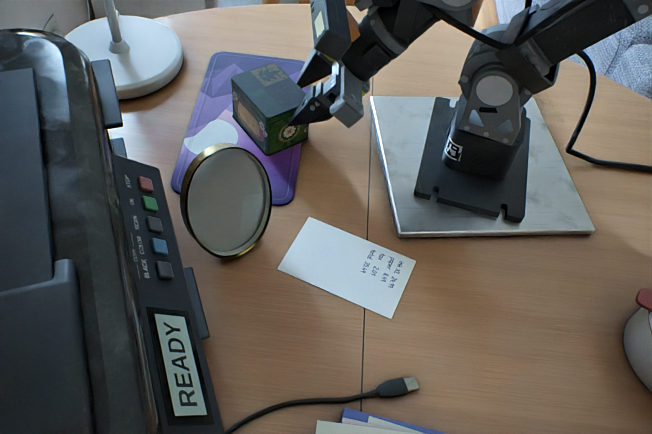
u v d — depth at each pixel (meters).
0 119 0.410
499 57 0.557
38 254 0.346
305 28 0.877
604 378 0.559
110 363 0.320
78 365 0.306
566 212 0.673
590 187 0.716
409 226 0.642
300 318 0.573
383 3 0.572
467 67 0.598
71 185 0.394
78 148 0.416
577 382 0.554
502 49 0.552
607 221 0.683
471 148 0.657
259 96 0.674
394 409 0.524
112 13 0.729
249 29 0.864
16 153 0.393
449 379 0.546
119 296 0.349
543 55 0.558
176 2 1.631
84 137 0.426
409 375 0.545
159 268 0.422
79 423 0.287
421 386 0.539
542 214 0.668
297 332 0.564
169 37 0.799
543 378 0.554
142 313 0.389
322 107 0.637
